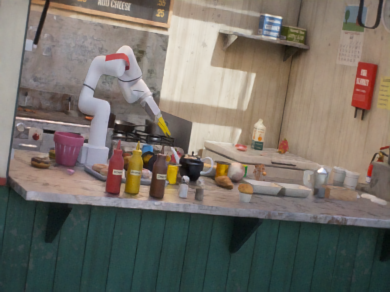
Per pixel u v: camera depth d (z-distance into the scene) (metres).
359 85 6.267
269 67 7.031
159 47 6.577
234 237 4.173
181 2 6.602
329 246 4.469
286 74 7.112
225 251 4.197
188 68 6.713
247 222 4.084
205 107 6.830
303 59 6.973
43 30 6.164
